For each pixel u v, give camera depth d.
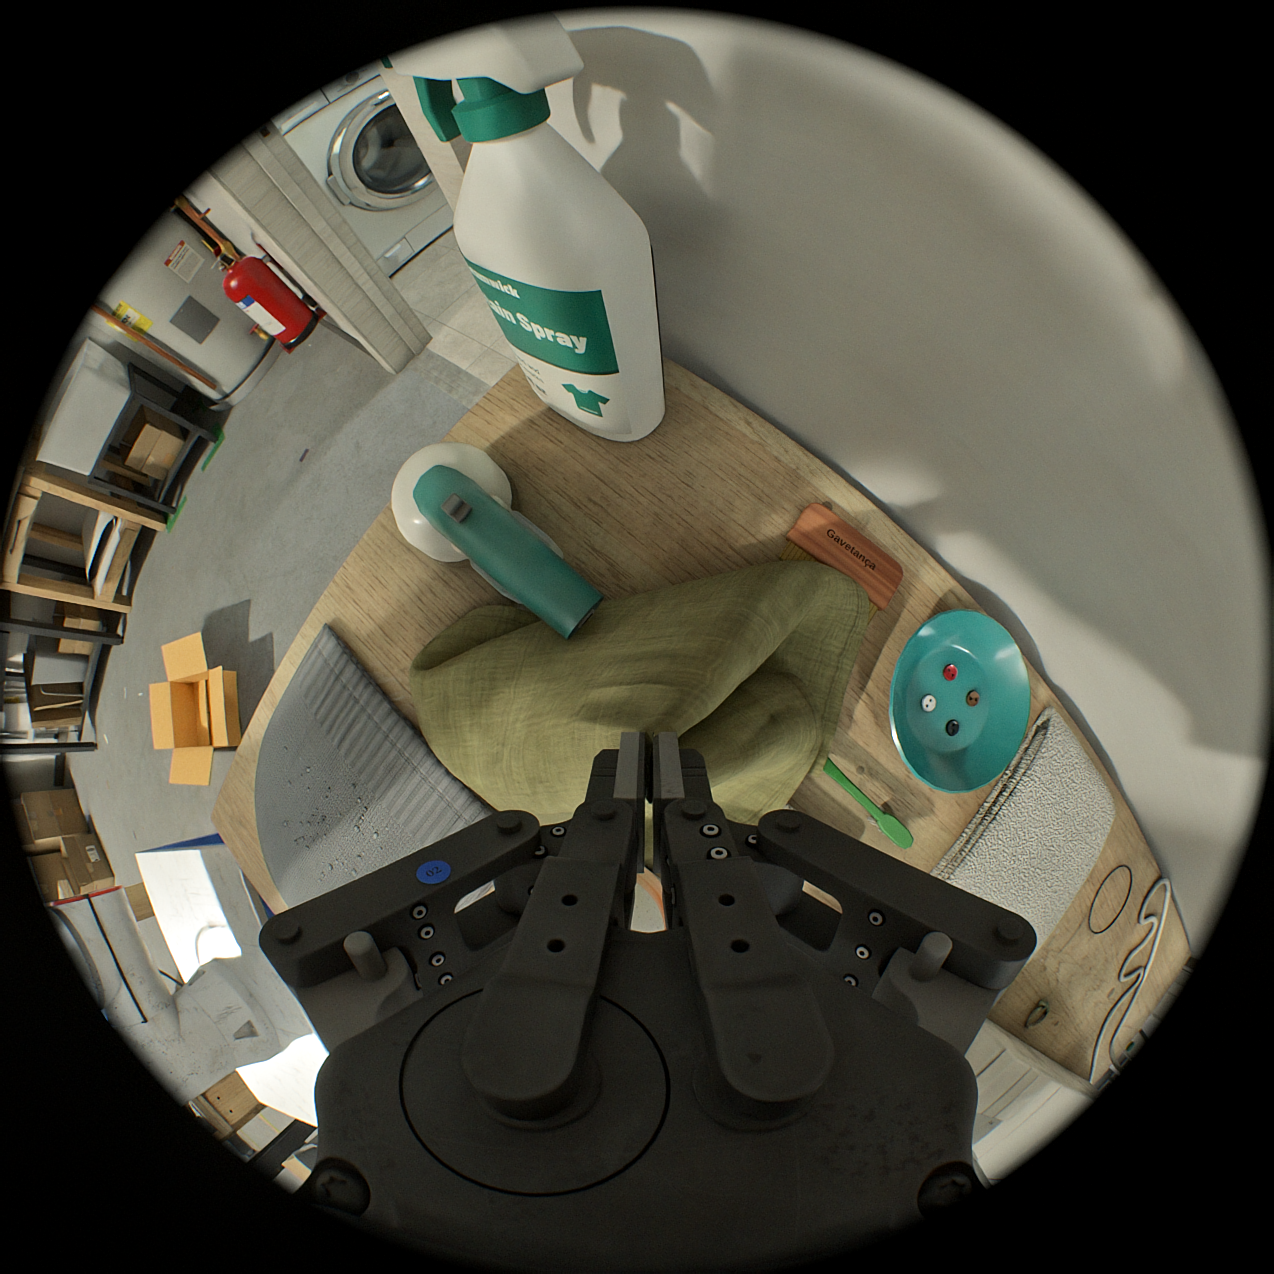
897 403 0.193
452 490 0.218
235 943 0.323
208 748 1.030
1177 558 0.100
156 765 1.218
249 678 1.174
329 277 0.750
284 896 0.281
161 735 1.048
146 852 0.349
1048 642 0.231
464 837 0.082
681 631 0.191
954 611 0.235
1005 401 0.137
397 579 0.296
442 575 0.293
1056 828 0.217
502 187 0.110
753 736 0.179
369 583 0.299
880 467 0.249
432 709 0.240
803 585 0.223
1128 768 0.216
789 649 0.267
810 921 0.081
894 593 0.264
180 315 0.773
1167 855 0.202
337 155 0.627
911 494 0.246
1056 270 0.069
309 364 1.269
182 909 0.335
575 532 0.286
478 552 0.214
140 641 1.278
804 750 0.225
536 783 0.188
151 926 1.190
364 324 0.960
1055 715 0.228
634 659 0.185
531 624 0.255
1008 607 0.246
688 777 0.114
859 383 0.202
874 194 0.097
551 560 0.212
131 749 1.250
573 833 0.085
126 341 0.670
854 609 0.254
